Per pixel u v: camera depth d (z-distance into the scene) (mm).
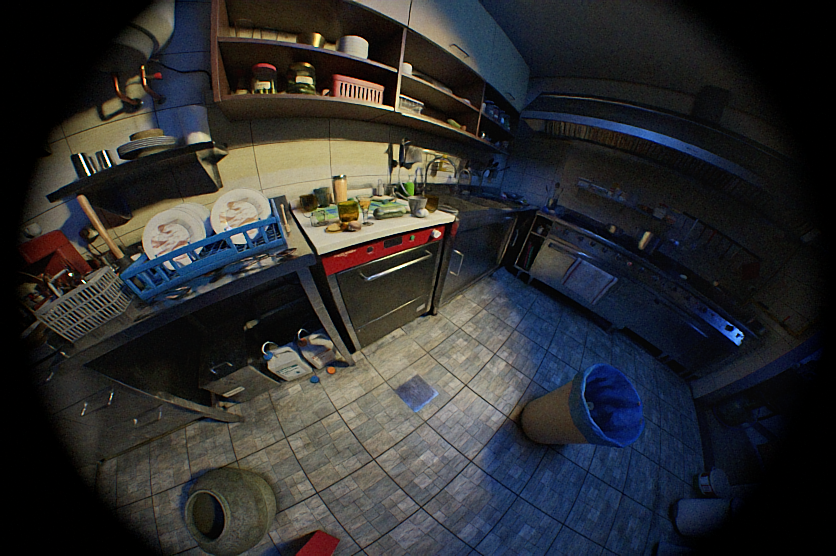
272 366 683
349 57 298
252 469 311
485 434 646
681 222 709
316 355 792
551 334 1237
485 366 1007
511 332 1252
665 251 925
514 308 1483
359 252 584
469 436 641
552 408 519
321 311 562
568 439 387
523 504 309
